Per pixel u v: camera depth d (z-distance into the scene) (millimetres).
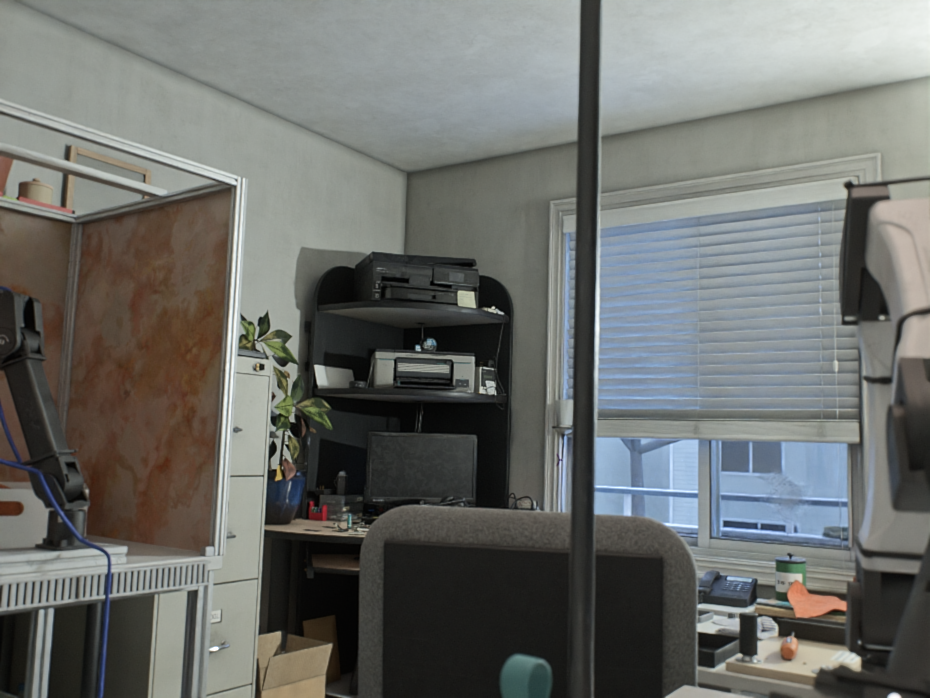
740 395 3433
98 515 2004
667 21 2825
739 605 3060
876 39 2901
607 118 3665
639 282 3726
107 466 2003
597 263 663
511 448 3968
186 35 3031
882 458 687
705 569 3407
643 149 3763
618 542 1049
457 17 2843
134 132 3179
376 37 3001
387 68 3246
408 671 1092
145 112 3220
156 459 1896
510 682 461
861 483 3182
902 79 3199
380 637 1111
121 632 2437
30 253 2091
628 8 2750
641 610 1032
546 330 3933
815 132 3364
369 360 4070
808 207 3358
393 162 4326
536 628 1059
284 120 3796
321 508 3686
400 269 3685
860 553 708
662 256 3672
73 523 1520
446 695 1082
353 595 3829
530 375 3954
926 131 3145
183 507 1823
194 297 1878
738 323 3457
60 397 2119
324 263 3968
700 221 3596
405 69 3249
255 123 3659
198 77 3381
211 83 3434
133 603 2422
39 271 2106
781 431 3304
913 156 3160
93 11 2881
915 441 469
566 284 3911
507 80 3318
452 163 4312
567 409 3727
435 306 3653
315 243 3925
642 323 3698
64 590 1444
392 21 2884
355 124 3826
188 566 1635
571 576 639
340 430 3891
